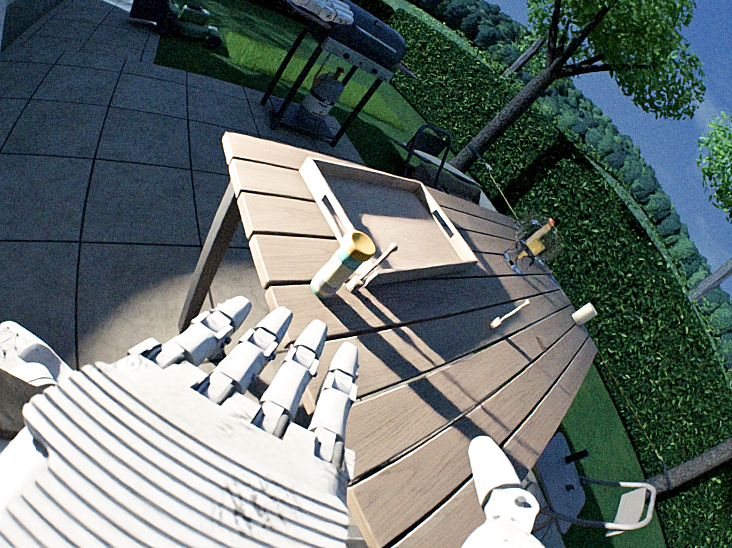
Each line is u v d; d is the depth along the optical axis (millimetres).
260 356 124
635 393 3142
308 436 94
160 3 2061
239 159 543
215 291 1189
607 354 3484
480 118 4811
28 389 267
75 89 1224
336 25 1639
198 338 112
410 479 361
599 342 3578
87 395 51
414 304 589
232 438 71
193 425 63
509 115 3710
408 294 596
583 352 1101
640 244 3183
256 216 480
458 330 627
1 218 709
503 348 699
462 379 542
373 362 447
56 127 1042
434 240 790
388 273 529
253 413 88
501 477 80
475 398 532
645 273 3140
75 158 1054
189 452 56
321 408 117
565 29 3071
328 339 441
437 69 5366
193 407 73
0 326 378
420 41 5630
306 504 59
